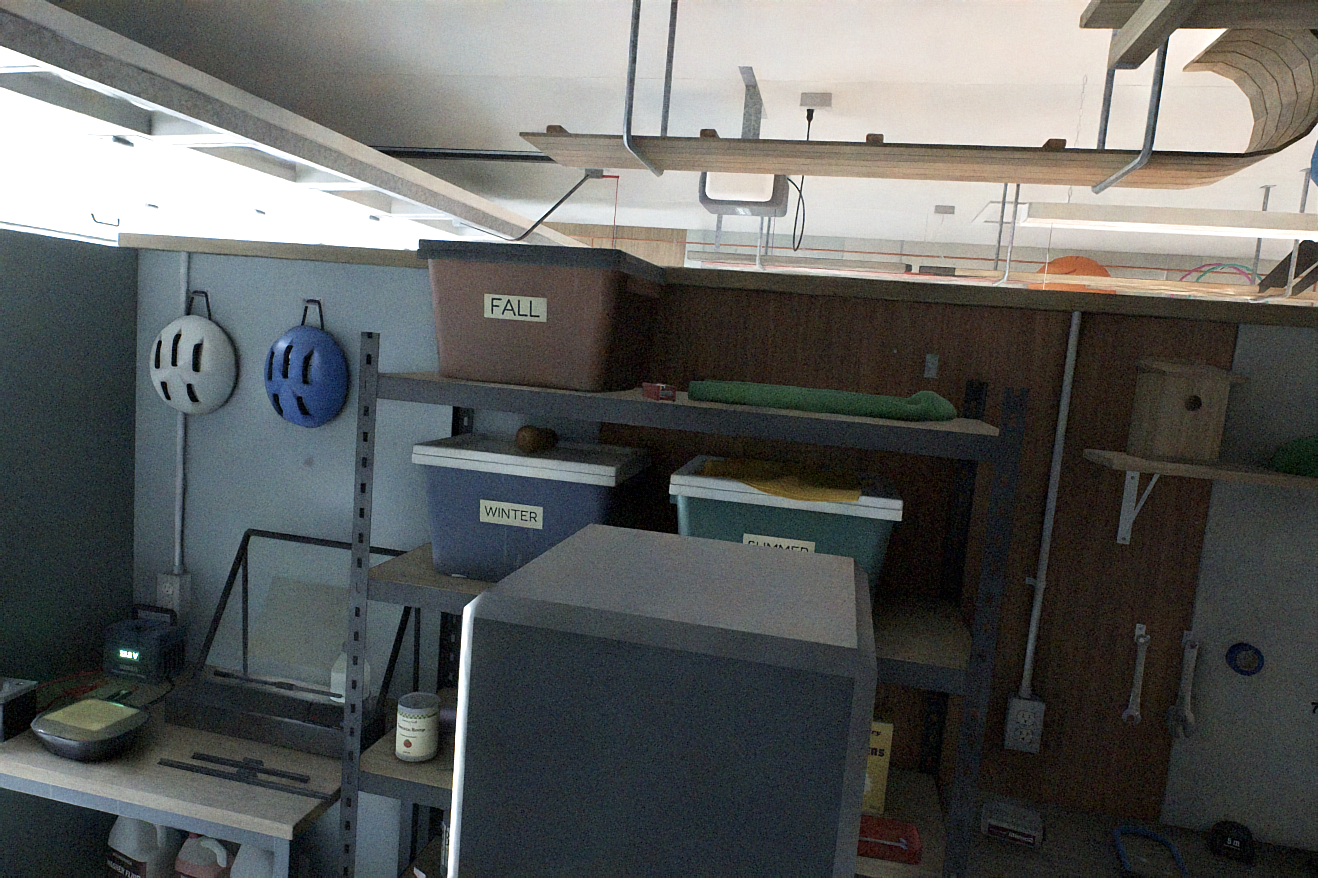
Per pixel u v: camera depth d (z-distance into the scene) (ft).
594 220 21.662
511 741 0.201
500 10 8.080
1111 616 5.877
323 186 9.256
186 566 7.536
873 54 8.419
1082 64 8.223
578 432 6.614
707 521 5.128
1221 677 5.758
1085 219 8.380
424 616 7.057
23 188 10.563
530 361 5.343
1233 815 5.819
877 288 5.946
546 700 0.198
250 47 9.844
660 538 0.277
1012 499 4.541
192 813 5.419
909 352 6.016
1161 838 5.636
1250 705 5.734
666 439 6.464
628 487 5.455
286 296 7.073
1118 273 19.686
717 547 0.271
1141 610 5.831
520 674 0.199
